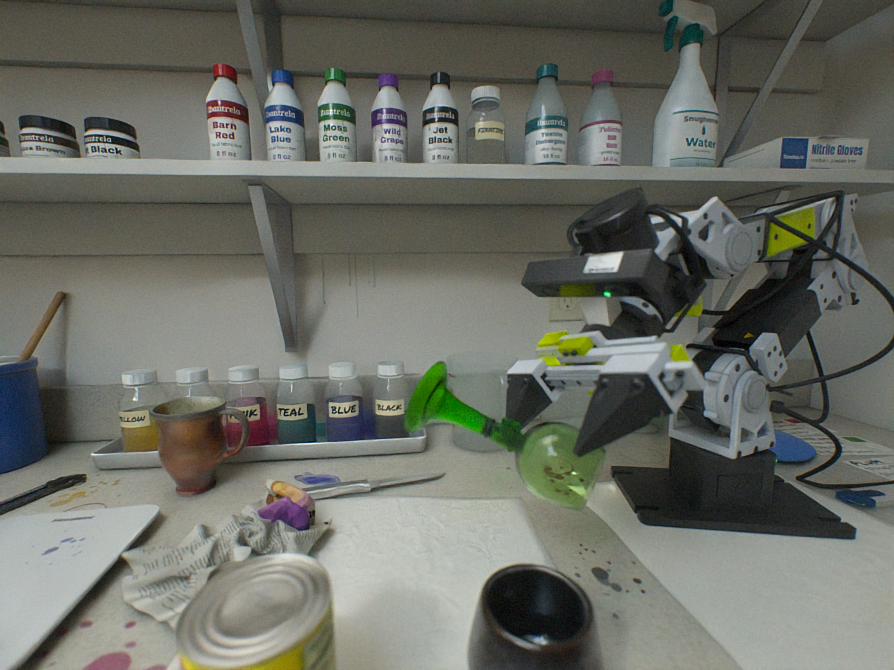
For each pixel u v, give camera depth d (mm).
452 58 692
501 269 768
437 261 754
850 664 281
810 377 842
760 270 822
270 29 656
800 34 605
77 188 570
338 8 646
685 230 358
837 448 451
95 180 529
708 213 370
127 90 667
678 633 309
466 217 729
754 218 469
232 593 224
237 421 623
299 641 192
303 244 707
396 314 759
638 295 316
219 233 691
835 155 632
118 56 642
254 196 558
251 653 187
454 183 572
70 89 658
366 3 635
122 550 391
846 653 289
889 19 704
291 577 235
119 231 675
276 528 406
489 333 782
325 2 632
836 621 317
